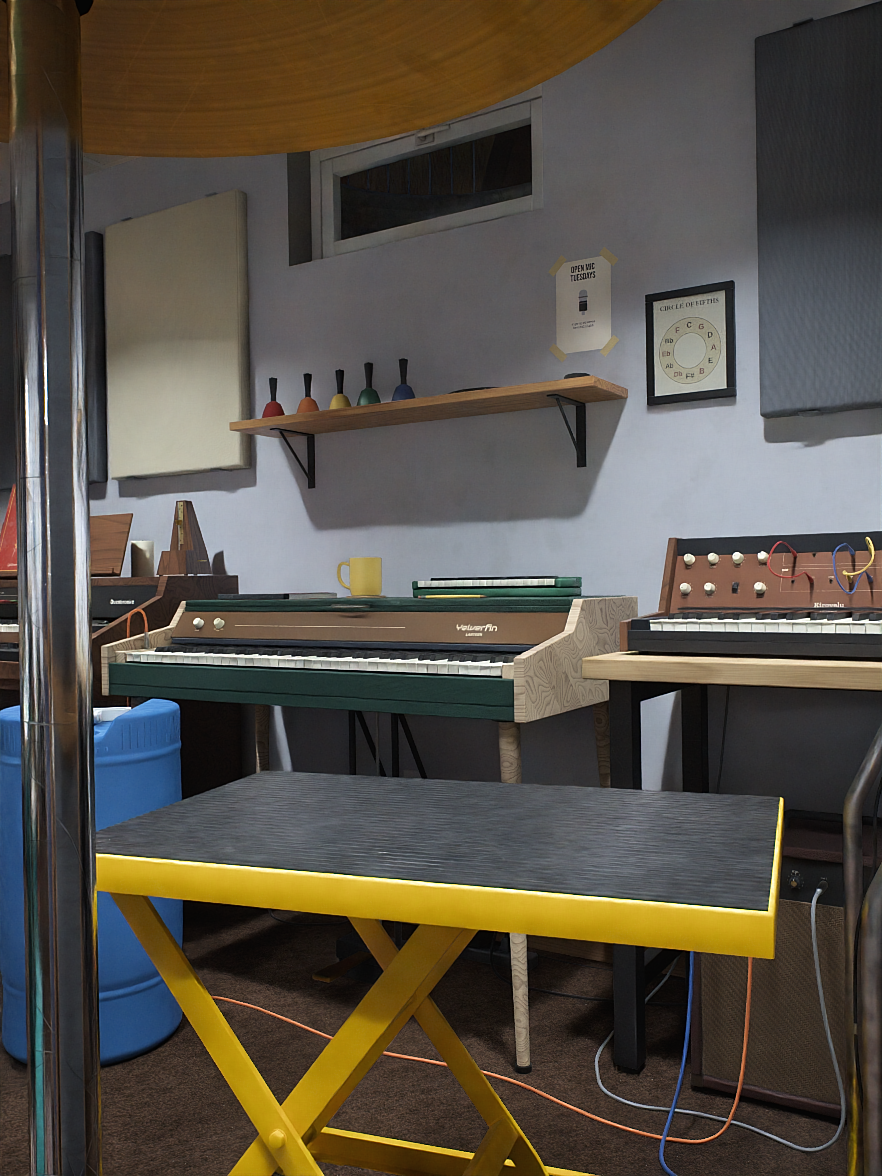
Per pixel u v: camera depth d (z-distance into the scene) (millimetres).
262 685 2183
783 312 2144
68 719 278
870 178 2050
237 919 2777
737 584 2024
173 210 3083
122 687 2414
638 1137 1662
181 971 1047
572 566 2463
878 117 2041
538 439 2506
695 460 2300
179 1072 1910
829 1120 1705
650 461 2356
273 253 2943
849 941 1188
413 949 972
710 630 1838
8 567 3190
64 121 278
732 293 2232
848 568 1919
